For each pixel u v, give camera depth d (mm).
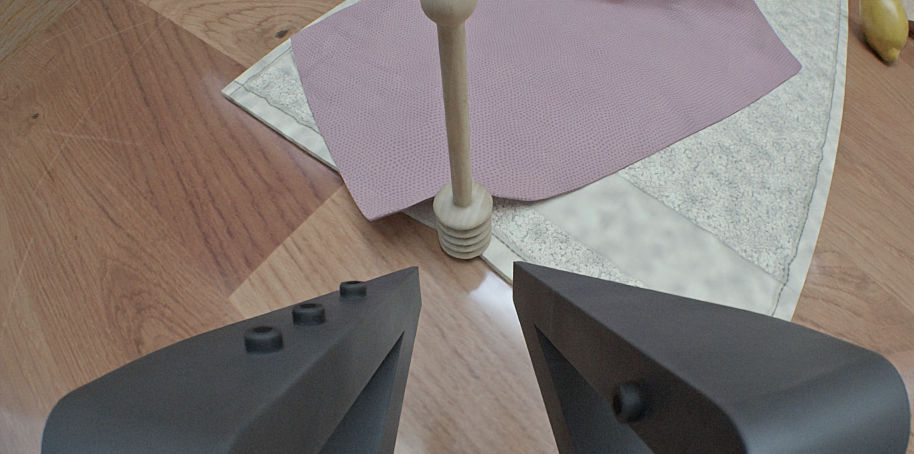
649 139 203
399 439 146
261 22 270
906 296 163
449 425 149
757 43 241
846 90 237
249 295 173
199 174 206
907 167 205
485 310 170
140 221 193
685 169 196
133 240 187
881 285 167
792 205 186
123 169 210
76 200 201
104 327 165
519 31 244
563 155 198
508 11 255
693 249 176
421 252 182
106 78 257
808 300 166
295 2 280
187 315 169
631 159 197
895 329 155
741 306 162
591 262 174
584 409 69
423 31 244
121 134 225
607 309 56
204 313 169
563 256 175
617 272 172
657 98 217
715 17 246
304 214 192
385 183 192
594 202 188
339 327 54
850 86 240
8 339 158
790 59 236
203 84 241
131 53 269
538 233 181
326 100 219
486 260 177
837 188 196
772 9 275
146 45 272
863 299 164
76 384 150
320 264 180
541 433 147
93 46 284
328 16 247
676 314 51
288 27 264
